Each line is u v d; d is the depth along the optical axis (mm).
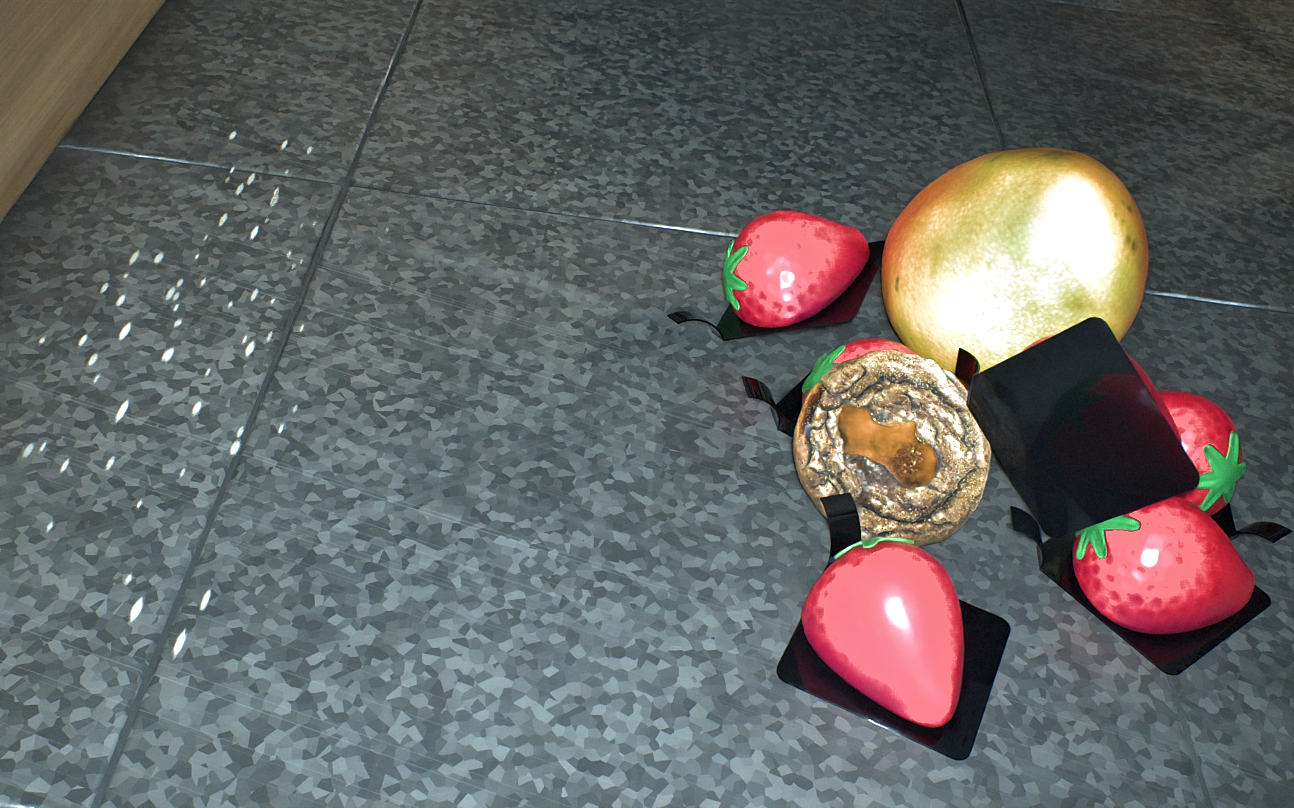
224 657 502
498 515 574
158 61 827
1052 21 1043
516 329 672
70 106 748
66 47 733
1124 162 884
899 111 898
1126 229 586
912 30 998
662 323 690
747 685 522
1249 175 892
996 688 537
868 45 969
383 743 482
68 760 462
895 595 509
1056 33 1027
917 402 595
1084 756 517
